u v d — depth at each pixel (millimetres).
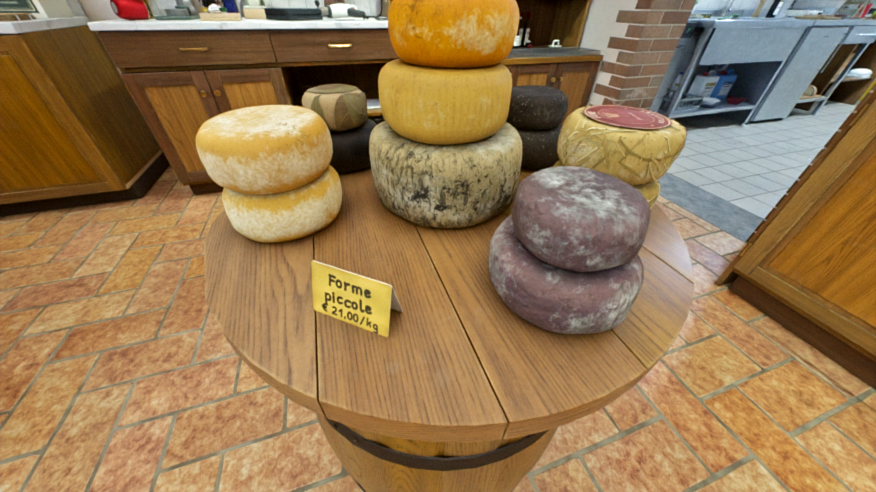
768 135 2922
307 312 268
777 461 831
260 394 955
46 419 891
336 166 462
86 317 1176
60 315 1181
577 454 840
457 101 285
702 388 987
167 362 1035
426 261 322
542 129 471
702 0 2832
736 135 2910
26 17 1364
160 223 1669
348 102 435
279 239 331
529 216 220
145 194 1908
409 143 329
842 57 3309
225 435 864
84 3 1677
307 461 818
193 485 775
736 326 1179
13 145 1483
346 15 1806
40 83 1389
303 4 1959
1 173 1530
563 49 2206
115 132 1748
